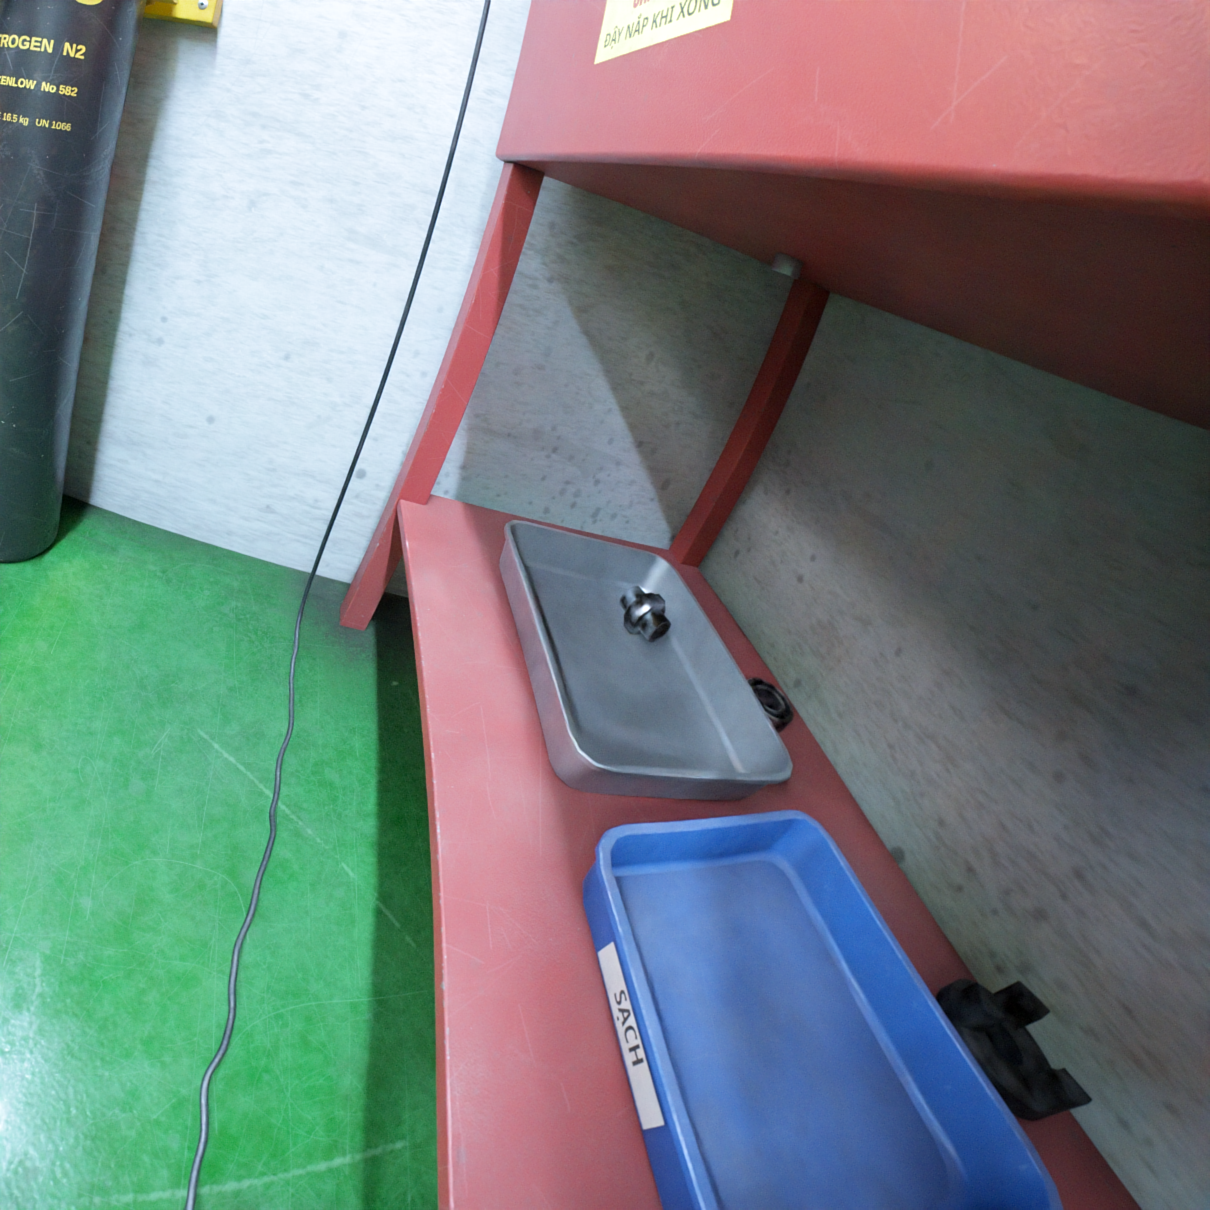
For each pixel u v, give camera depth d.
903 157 0.093
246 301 0.711
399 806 0.457
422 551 0.548
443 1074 0.131
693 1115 0.089
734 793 0.255
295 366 0.720
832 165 0.124
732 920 0.175
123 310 0.748
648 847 0.221
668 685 0.384
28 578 0.671
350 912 0.348
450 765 0.312
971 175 0.072
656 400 0.629
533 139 0.440
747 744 0.293
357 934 0.328
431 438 0.612
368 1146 0.167
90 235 0.592
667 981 0.151
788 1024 0.111
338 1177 0.150
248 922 0.331
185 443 0.781
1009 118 0.060
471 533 0.594
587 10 0.352
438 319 0.667
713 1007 0.131
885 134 0.100
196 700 0.556
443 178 0.521
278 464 0.761
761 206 0.226
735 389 0.598
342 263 0.674
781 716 0.324
